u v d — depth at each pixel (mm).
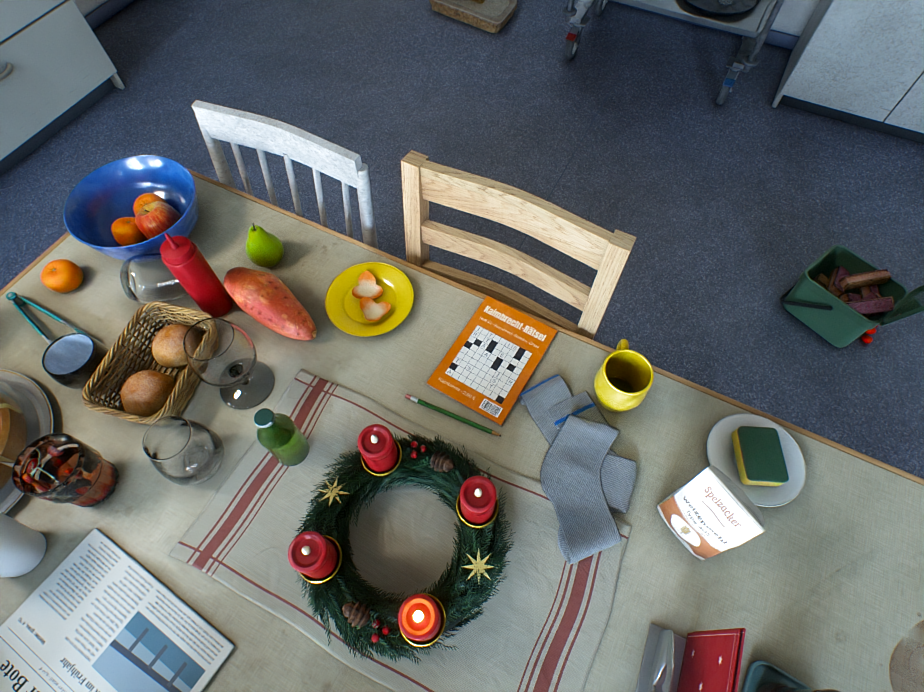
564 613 787
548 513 854
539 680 748
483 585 757
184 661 755
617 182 2201
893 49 2042
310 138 1069
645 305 1916
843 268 1829
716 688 632
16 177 2213
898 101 2164
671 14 2239
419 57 2593
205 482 881
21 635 772
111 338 1010
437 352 994
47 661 757
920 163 2242
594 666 757
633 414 935
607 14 2754
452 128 2357
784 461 852
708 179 2207
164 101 2438
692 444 910
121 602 791
